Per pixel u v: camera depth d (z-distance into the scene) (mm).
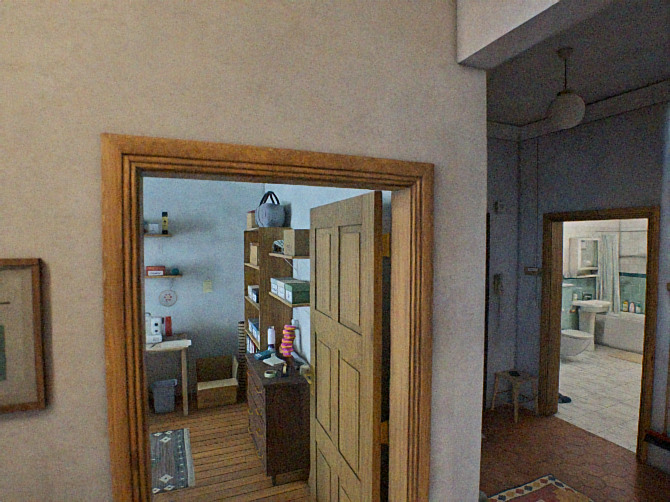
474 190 1459
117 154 956
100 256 966
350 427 1745
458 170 1425
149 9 991
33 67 891
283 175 1143
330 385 2017
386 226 1924
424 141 1359
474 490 1513
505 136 3965
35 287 892
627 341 5937
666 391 2732
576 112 2225
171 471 2869
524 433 3456
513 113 3527
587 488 2627
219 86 1072
